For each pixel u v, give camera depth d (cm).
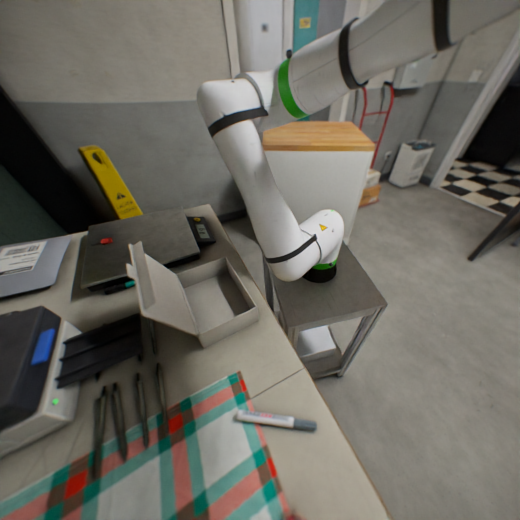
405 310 162.7
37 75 127.5
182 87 155.6
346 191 171.6
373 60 40.8
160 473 35.8
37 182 147.6
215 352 49.5
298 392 44.0
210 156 191.6
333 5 208.8
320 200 176.2
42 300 58.9
